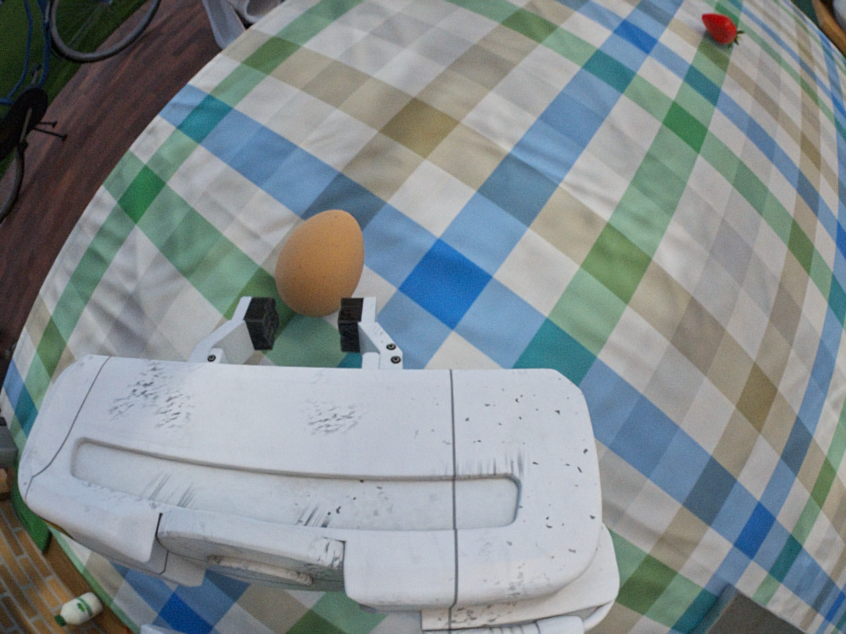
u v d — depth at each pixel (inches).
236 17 38.57
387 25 9.98
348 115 9.39
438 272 8.63
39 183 48.42
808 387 7.78
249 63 9.93
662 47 9.79
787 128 9.29
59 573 28.19
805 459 7.41
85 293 8.90
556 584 3.13
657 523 7.52
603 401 8.08
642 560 7.38
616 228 8.70
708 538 7.33
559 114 9.25
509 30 9.84
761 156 9.04
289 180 9.12
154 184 9.34
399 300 8.56
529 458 4.15
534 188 8.90
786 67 9.98
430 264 8.67
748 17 10.56
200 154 9.41
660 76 9.53
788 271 8.39
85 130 49.49
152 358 8.52
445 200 8.90
